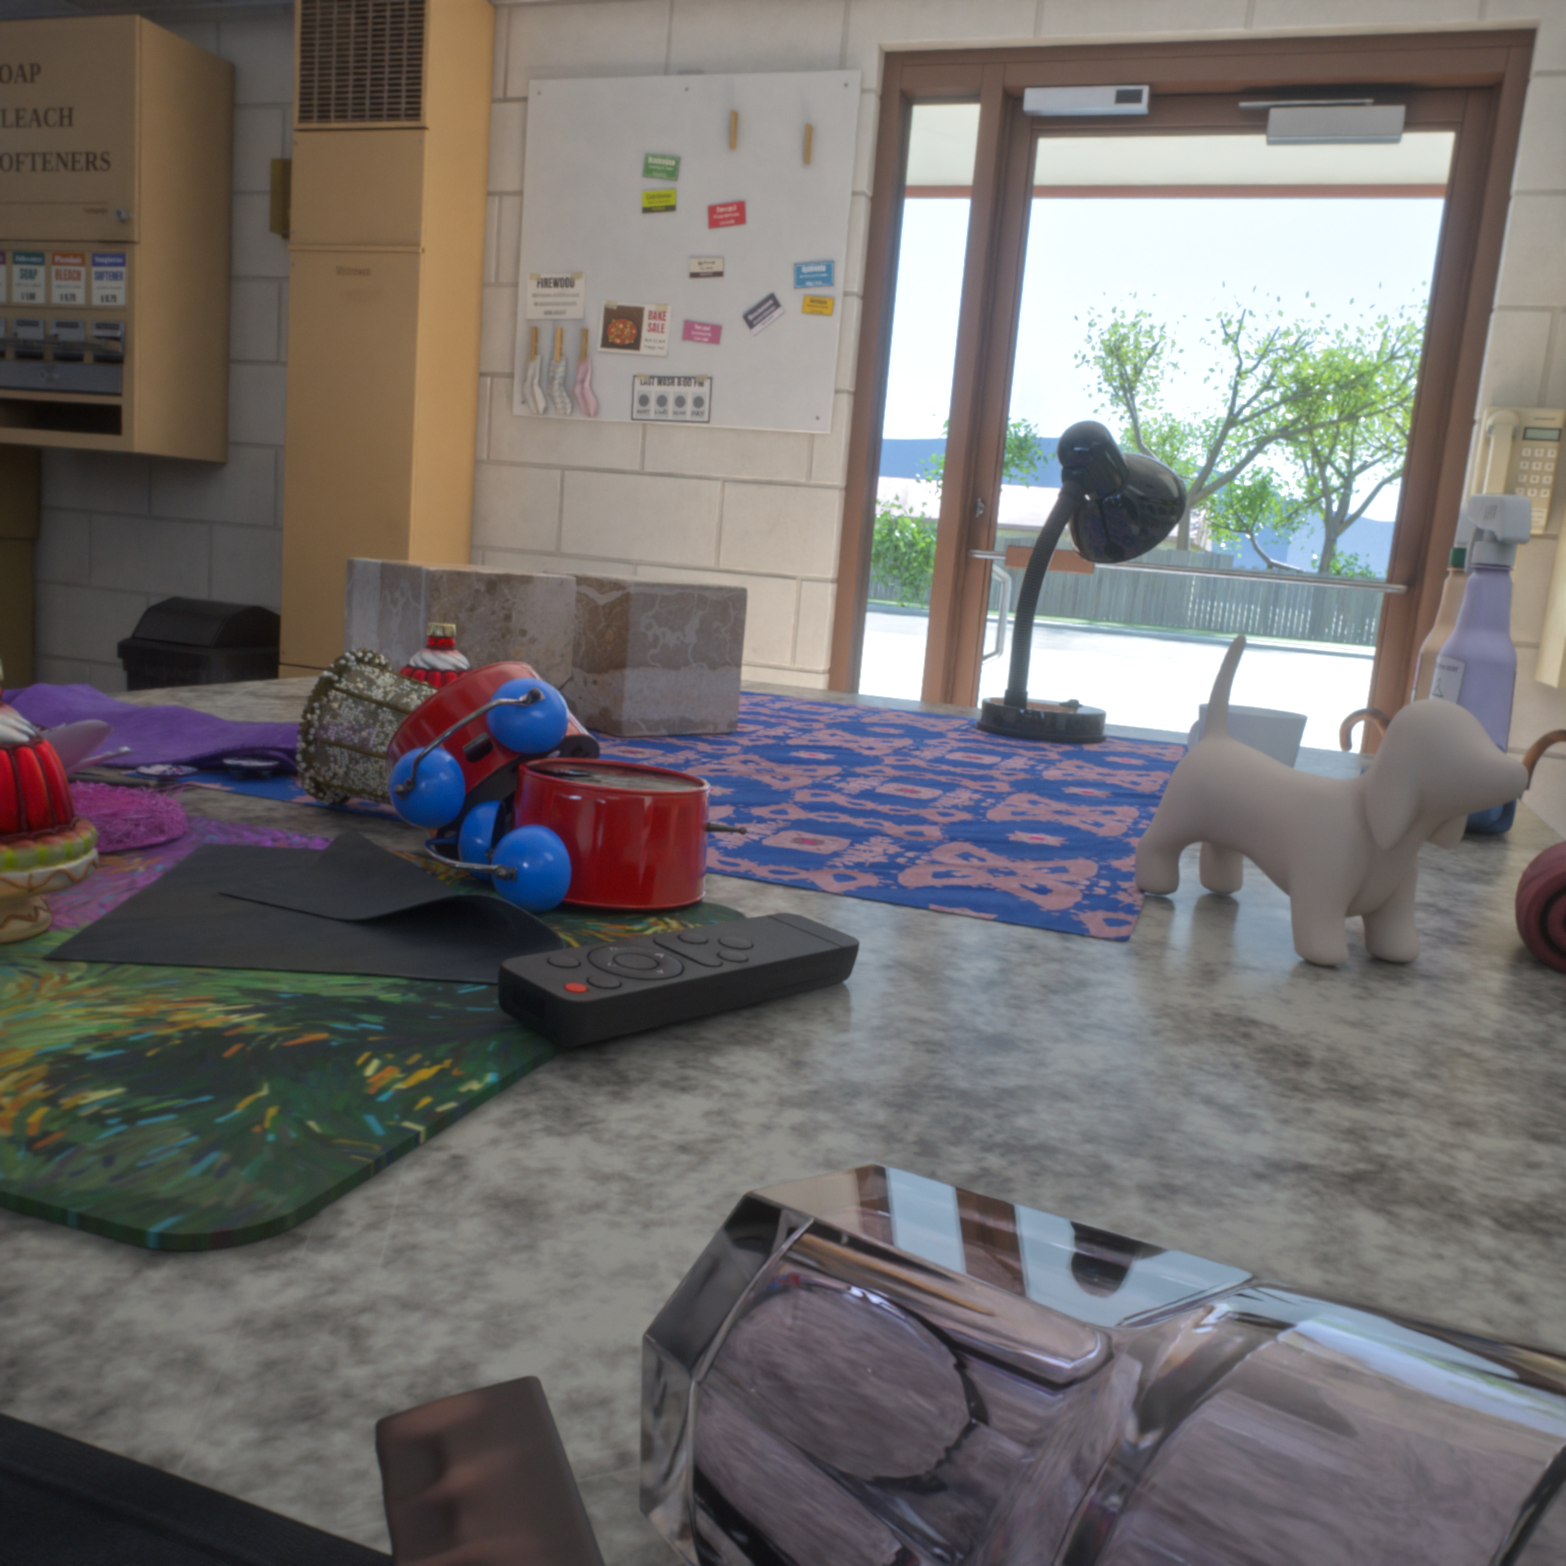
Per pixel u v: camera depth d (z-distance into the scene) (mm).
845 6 2902
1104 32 2739
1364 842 608
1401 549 2783
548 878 556
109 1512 220
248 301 3480
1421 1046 515
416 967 487
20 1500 221
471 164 3149
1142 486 1402
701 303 3071
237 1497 227
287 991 455
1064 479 1388
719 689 1188
